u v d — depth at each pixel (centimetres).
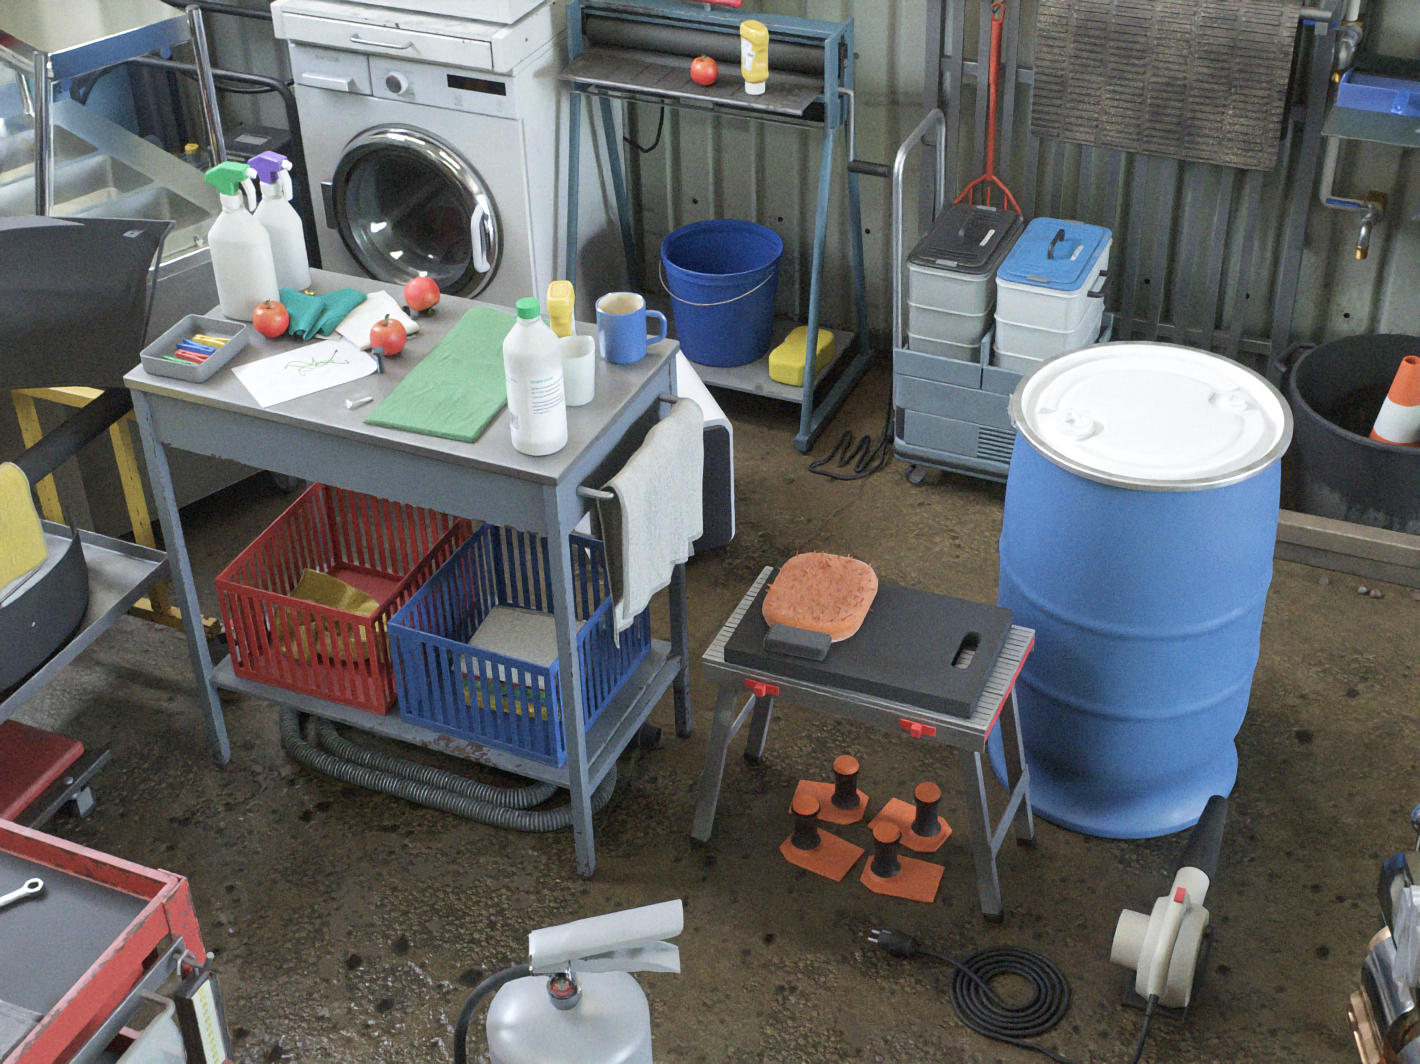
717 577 418.8
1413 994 265.2
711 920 337.6
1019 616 339.3
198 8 379.6
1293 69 401.1
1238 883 341.9
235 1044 317.7
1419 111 379.9
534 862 350.0
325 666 349.7
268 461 322.6
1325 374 435.2
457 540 363.1
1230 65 396.0
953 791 362.8
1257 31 390.5
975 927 335.0
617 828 356.6
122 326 346.6
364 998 325.0
